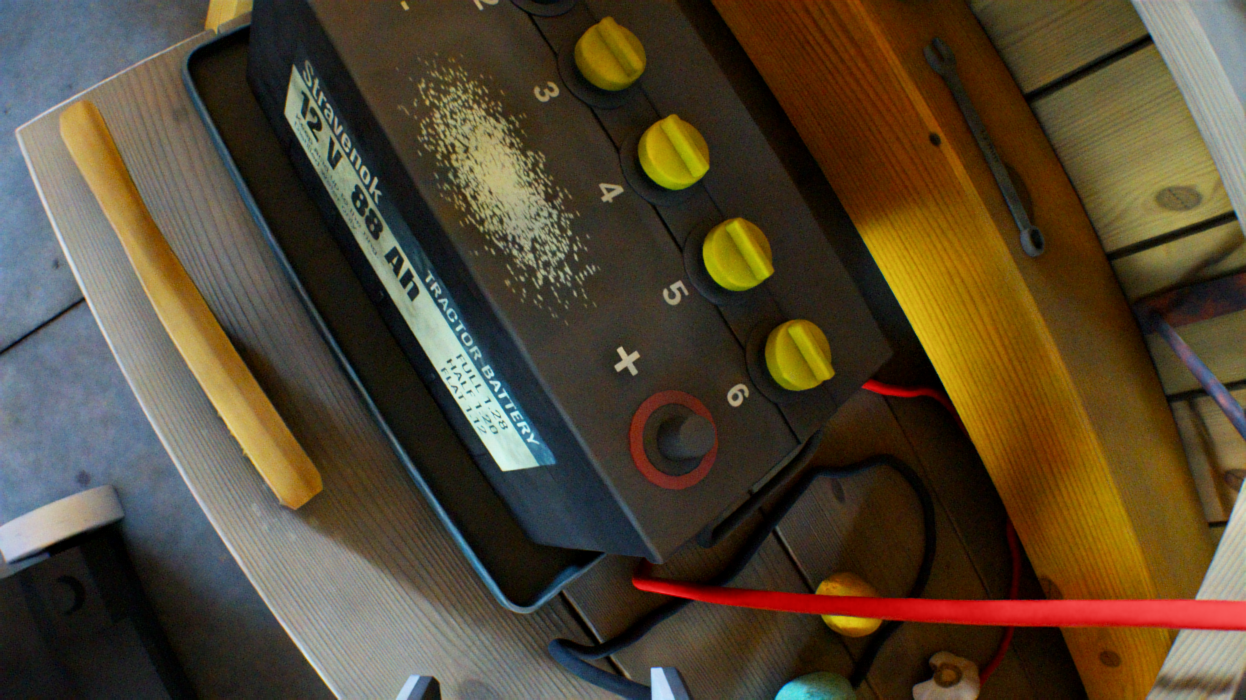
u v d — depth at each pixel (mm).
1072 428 543
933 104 518
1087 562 587
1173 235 538
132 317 421
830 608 320
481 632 477
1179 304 547
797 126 607
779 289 404
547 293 349
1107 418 546
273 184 471
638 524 347
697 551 553
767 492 435
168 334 429
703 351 378
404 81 339
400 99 337
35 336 1007
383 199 376
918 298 603
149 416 416
